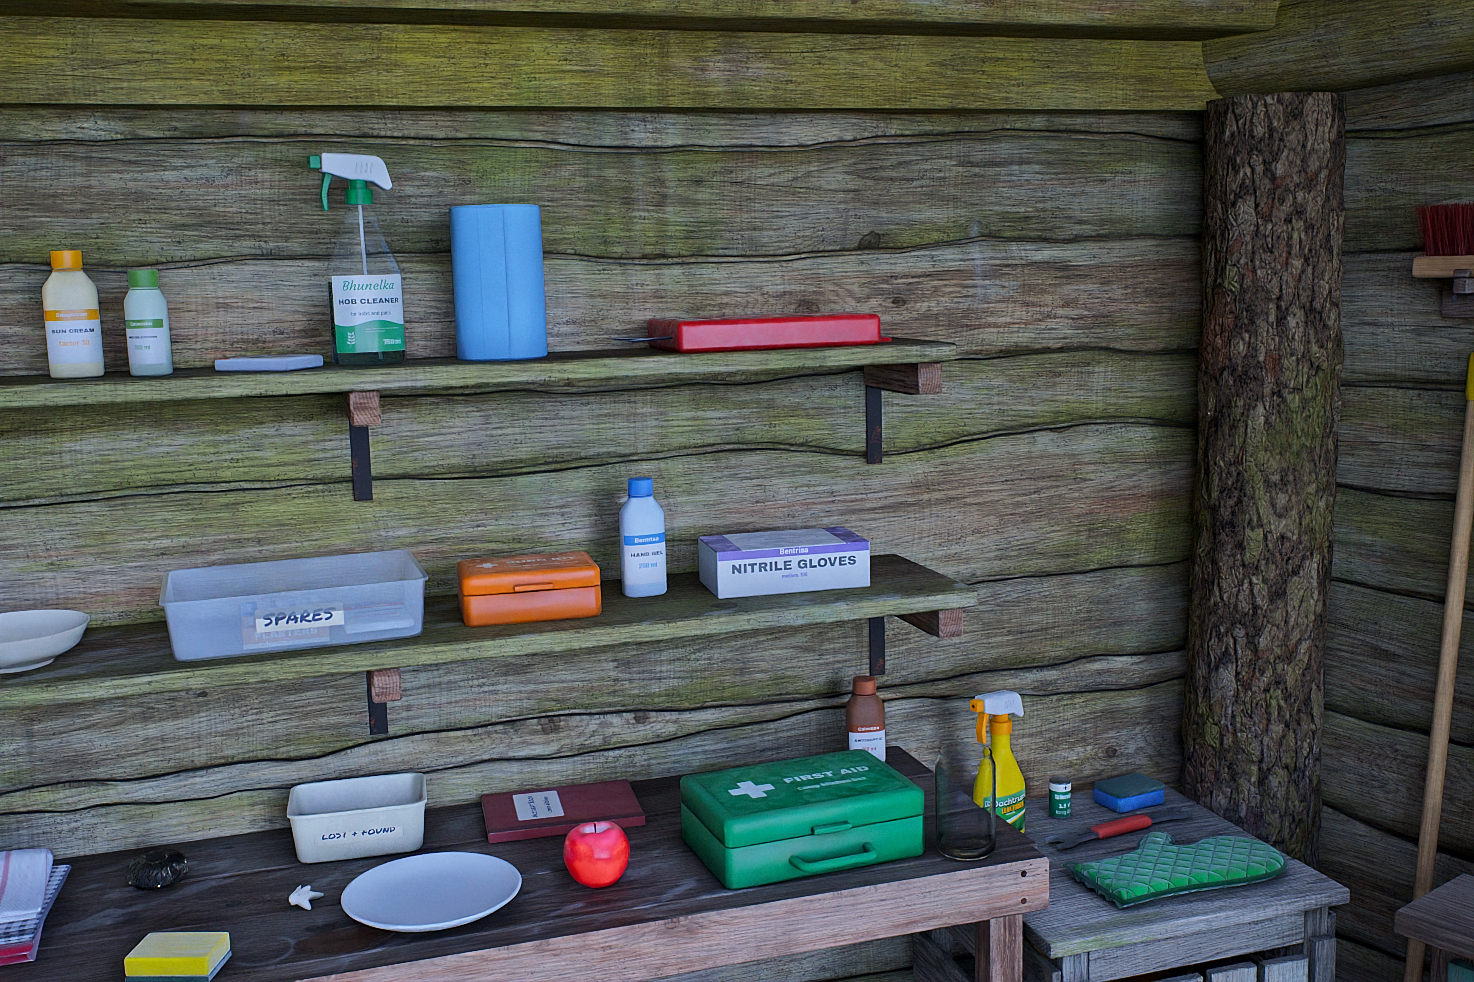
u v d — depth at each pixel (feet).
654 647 7.002
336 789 6.468
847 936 5.757
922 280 7.170
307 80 5.910
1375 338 7.305
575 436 6.744
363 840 6.150
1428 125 7.000
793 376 7.079
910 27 6.449
